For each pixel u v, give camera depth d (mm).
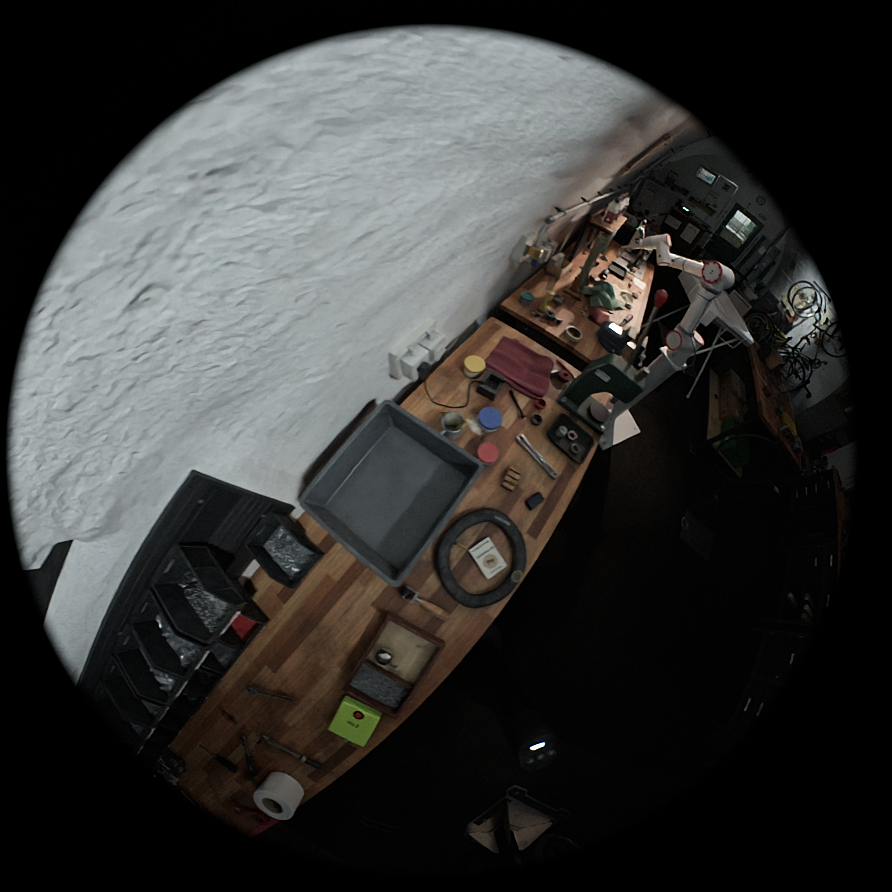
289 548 599
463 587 707
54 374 64
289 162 114
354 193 196
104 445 139
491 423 849
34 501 69
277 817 275
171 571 332
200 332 182
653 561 1471
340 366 543
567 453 838
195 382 222
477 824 736
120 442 159
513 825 711
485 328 1060
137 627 264
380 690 566
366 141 140
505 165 324
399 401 1116
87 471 127
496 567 713
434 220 367
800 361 1930
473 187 341
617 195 1787
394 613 675
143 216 63
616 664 1213
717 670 1055
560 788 843
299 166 124
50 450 79
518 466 841
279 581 525
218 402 292
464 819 769
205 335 190
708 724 847
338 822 708
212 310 177
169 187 62
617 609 1364
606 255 1468
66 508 109
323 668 600
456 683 1222
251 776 386
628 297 1237
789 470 1756
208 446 343
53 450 82
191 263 122
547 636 1322
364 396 793
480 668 945
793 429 976
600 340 1068
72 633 138
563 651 1280
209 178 79
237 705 510
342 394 658
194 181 72
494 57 80
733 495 1643
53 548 125
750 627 1138
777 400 1088
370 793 861
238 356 259
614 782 794
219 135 57
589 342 1067
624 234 2023
